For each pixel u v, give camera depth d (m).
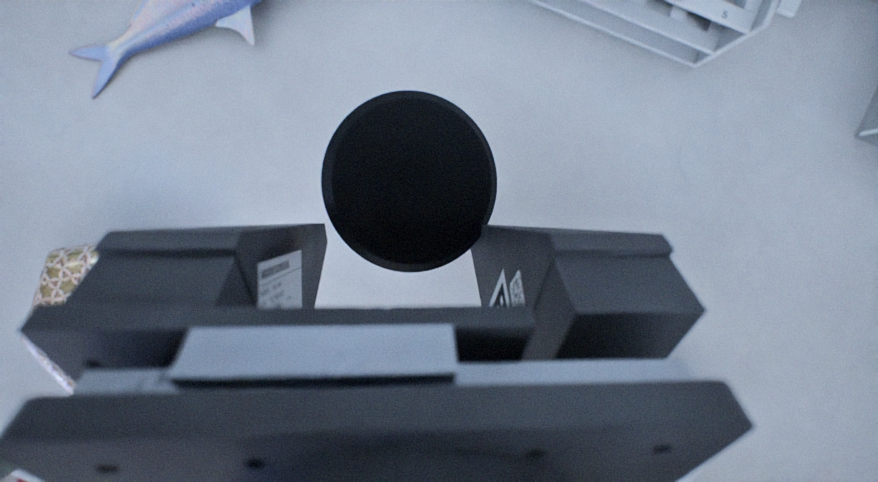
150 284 0.071
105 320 0.061
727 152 0.314
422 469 0.053
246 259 0.082
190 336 0.060
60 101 0.312
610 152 0.314
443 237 0.147
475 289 0.321
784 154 0.314
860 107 0.311
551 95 0.311
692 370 0.325
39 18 0.308
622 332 0.076
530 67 0.310
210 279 0.072
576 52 0.309
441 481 0.053
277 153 0.314
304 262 0.131
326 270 0.320
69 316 0.061
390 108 0.137
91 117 0.312
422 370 0.058
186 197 0.316
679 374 0.065
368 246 0.141
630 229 0.318
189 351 0.058
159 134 0.313
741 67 0.309
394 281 0.321
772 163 0.314
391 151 0.139
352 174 0.137
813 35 0.308
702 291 0.321
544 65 0.309
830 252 0.319
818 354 0.324
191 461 0.055
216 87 0.311
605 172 0.315
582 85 0.310
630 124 0.312
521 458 0.061
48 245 0.319
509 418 0.053
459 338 0.066
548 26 0.308
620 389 0.057
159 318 0.062
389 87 0.311
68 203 0.317
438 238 0.147
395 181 0.141
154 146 0.314
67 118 0.313
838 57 0.309
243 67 0.310
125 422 0.050
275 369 0.056
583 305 0.072
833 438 0.329
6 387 0.327
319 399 0.054
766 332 0.323
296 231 0.121
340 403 0.053
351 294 0.321
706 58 0.292
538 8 0.307
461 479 0.054
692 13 0.303
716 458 0.330
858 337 0.323
